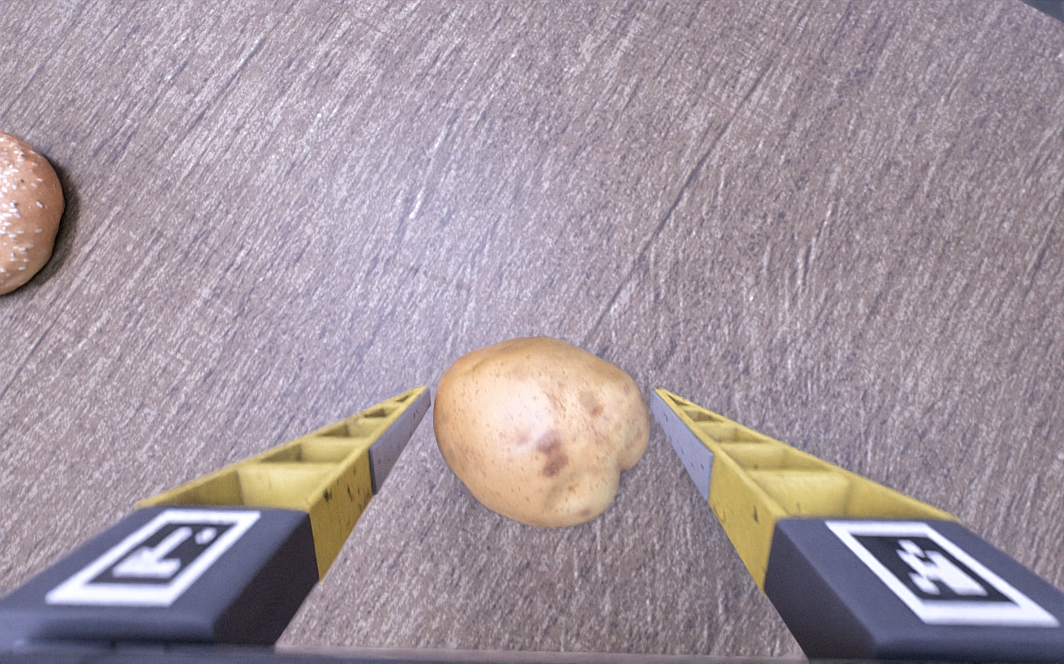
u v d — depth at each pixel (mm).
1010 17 206
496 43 207
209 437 191
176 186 201
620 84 204
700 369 192
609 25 207
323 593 184
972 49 205
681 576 184
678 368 192
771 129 202
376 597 184
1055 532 185
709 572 184
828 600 57
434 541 186
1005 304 194
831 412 190
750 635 182
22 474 190
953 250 196
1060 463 187
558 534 186
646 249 197
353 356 194
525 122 203
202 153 203
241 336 195
